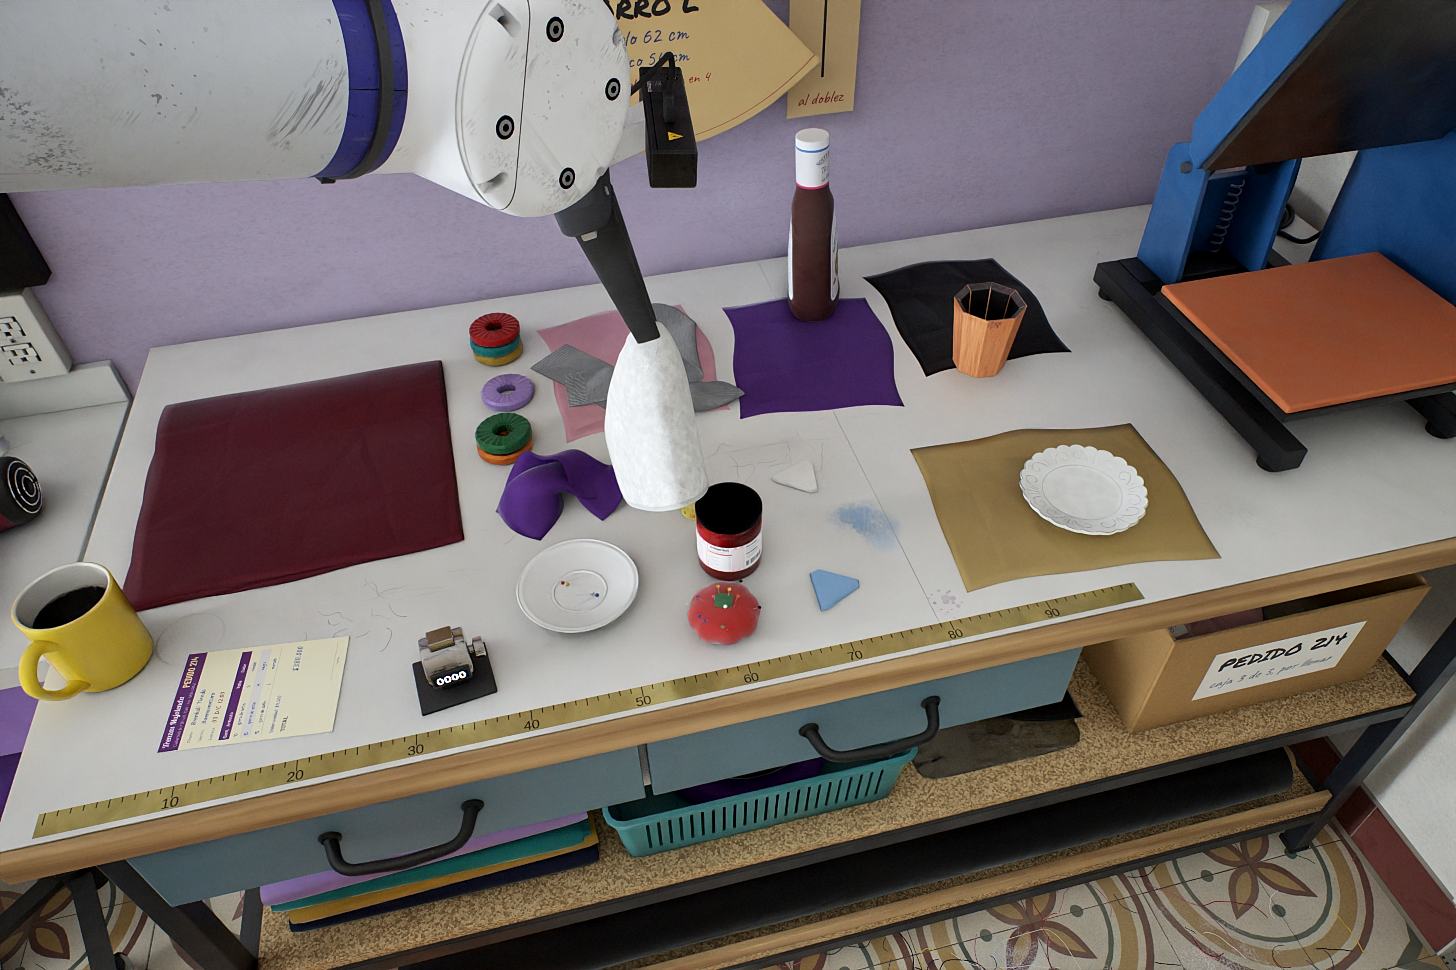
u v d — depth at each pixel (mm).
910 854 1413
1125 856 1498
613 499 1052
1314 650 1266
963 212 1466
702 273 1389
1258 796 1515
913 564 987
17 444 1267
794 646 916
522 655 913
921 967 1542
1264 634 1204
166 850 841
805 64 1181
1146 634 1224
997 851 1434
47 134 294
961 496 1055
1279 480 1066
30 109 286
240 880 900
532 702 876
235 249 1239
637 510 1049
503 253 1331
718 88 1175
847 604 951
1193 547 995
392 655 916
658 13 1100
